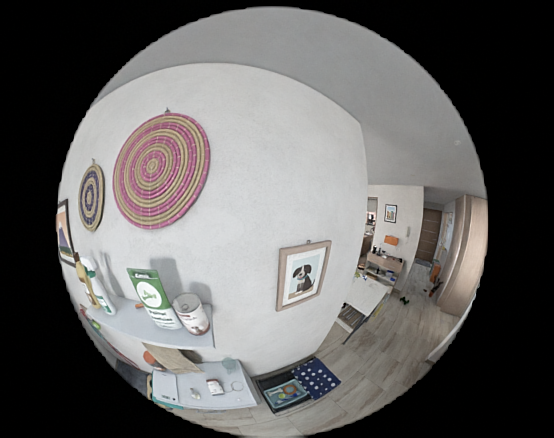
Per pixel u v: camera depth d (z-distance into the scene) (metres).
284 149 0.350
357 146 0.516
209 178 0.281
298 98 0.331
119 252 0.173
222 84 0.215
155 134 0.173
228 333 0.374
